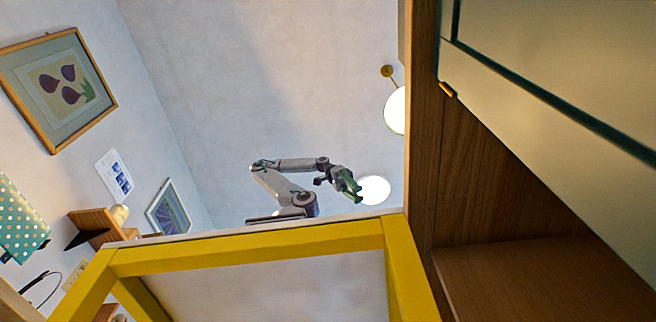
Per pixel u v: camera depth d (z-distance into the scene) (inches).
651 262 6.15
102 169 69.03
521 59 9.82
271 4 80.71
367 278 23.46
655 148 6.04
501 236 25.22
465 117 19.54
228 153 105.66
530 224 24.46
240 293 24.67
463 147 20.72
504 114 10.76
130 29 84.33
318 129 100.37
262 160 46.34
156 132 92.03
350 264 22.60
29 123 53.41
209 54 87.80
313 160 45.54
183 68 90.03
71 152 61.64
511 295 21.70
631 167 6.32
